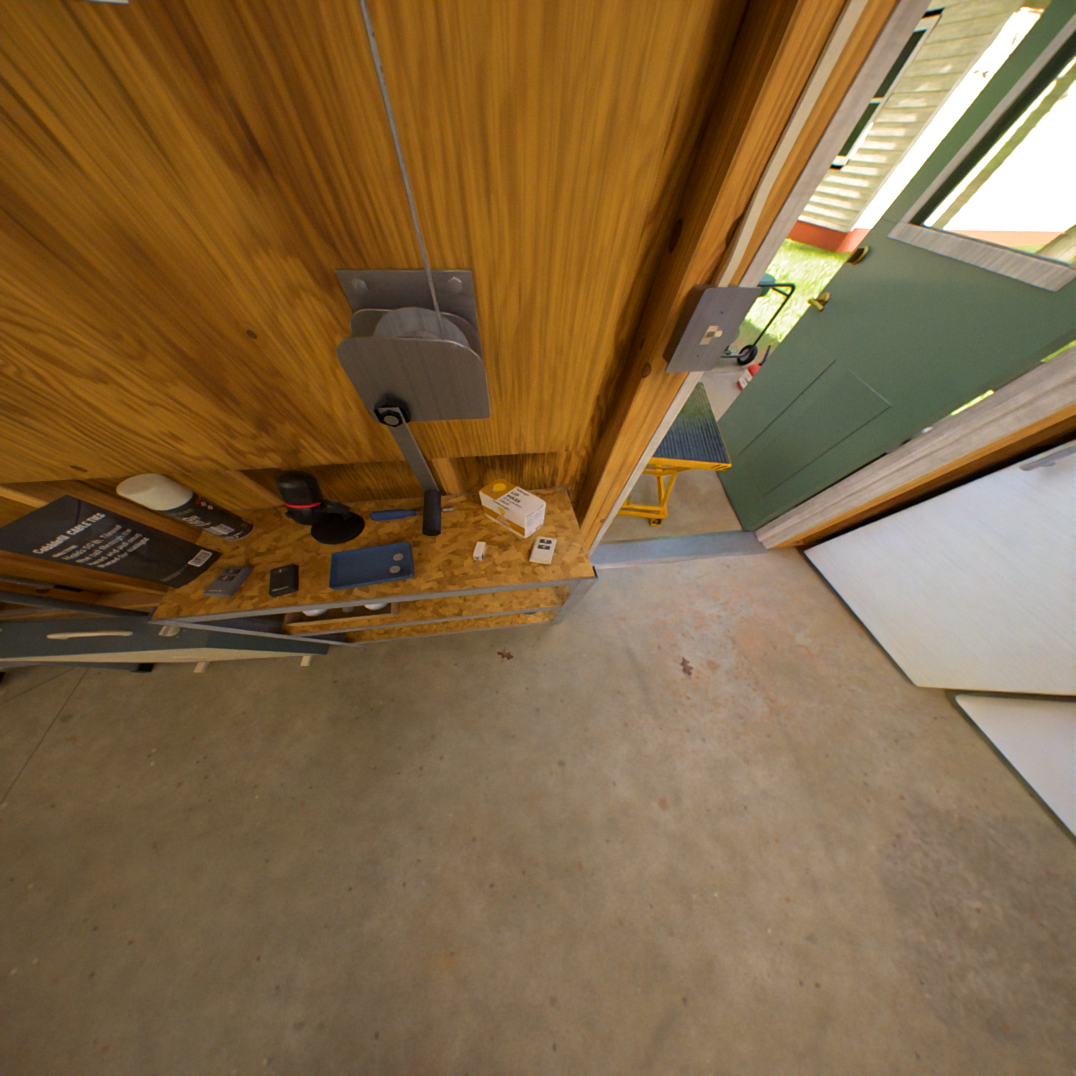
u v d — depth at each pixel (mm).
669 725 1100
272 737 1048
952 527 1010
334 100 228
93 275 303
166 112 225
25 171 241
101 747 1019
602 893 854
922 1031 735
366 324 346
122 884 840
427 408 376
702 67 280
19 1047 691
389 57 215
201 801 946
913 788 1012
